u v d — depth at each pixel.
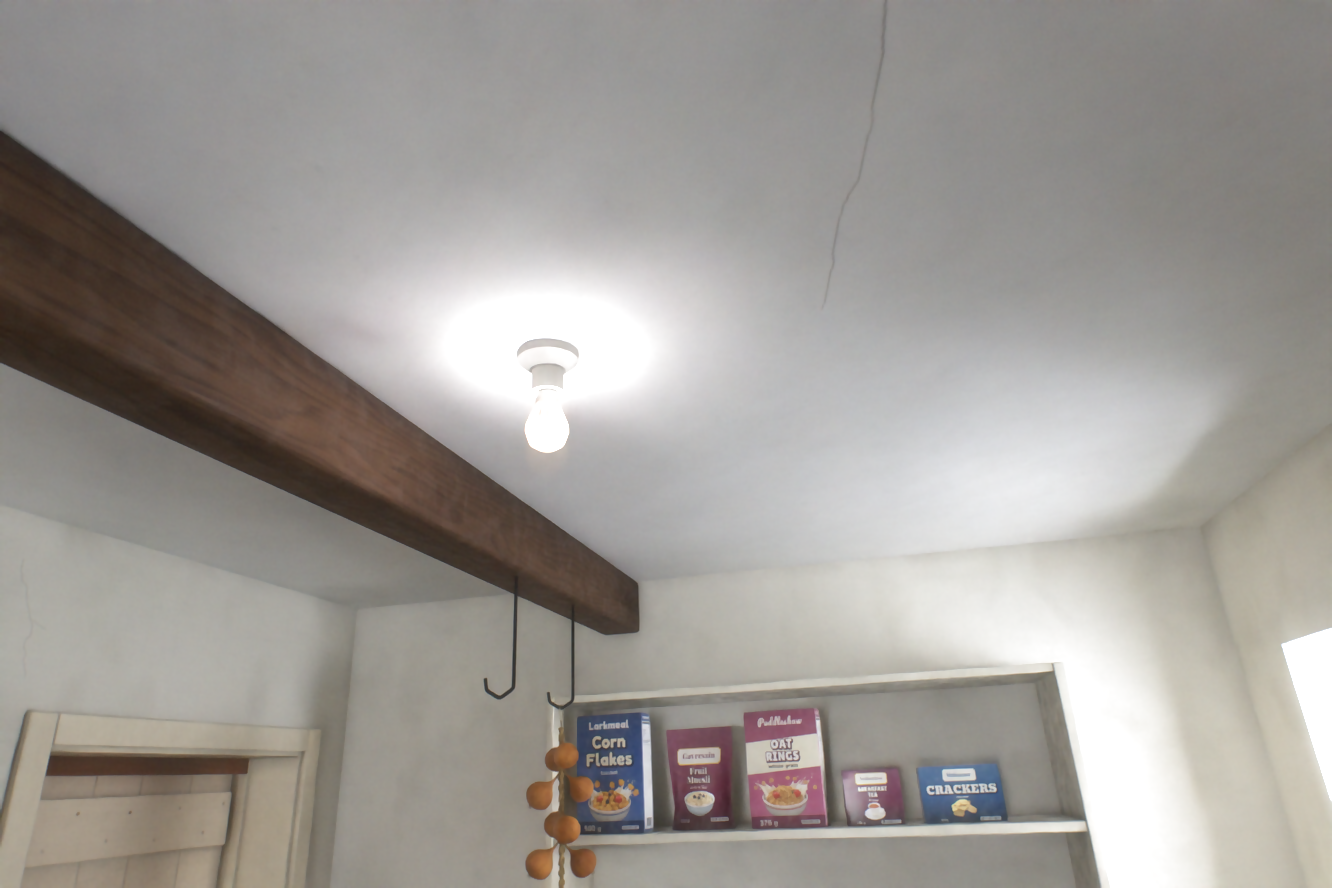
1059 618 2.302
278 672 2.444
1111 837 2.092
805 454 1.644
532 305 1.089
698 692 2.163
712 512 1.981
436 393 1.321
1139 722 2.166
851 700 2.359
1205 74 0.767
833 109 0.788
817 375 1.318
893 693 2.338
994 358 1.288
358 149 0.811
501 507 1.706
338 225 0.919
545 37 0.698
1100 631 2.265
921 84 0.764
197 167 0.825
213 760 2.370
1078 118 0.813
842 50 0.724
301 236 0.934
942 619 2.377
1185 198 0.937
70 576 1.849
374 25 0.680
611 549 2.260
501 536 1.687
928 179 0.888
